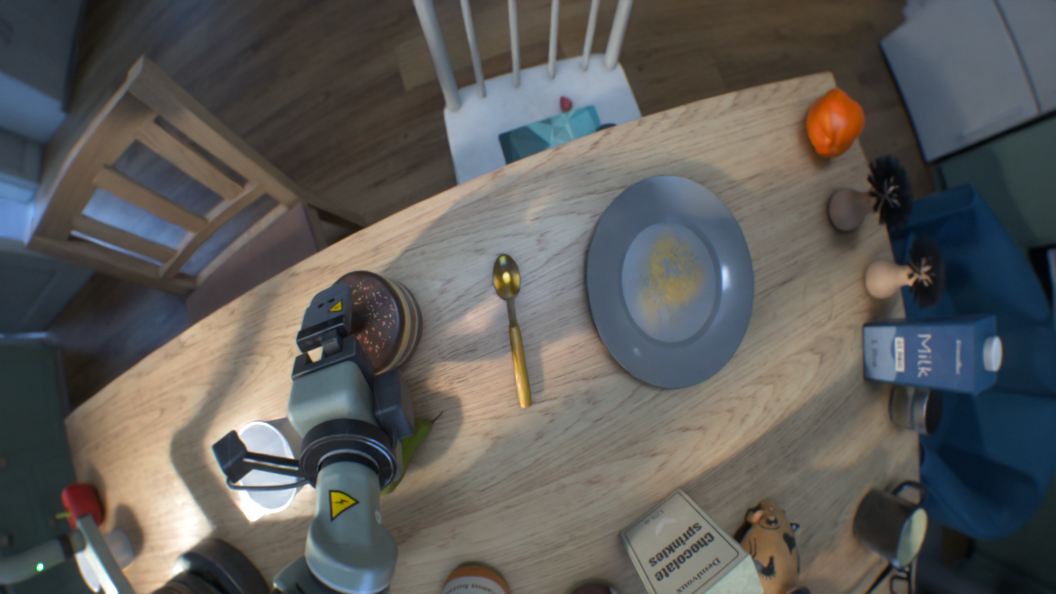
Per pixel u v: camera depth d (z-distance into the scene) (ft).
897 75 3.641
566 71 2.307
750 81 3.825
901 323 1.046
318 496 0.666
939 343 0.842
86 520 0.836
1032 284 1.358
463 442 1.279
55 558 0.631
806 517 1.256
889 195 0.933
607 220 1.233
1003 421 1.634
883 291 1.175
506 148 2.283
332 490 0.660
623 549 1.262
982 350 0.667
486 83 2.307
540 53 3.841
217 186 1.824
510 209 1.302
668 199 1.252
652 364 1.230
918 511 0.987
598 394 1.281
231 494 1.274
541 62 3.837
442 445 1.279
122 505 1.271
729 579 0.775
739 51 3.839
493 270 1.262
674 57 3.835
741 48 3.841
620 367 1.283
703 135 1.308
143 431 1.284
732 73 3.829
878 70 3.841
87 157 1.030
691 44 3.842
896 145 3.799
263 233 2.307
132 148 3.868
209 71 3.885
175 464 1.279
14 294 2.592
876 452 1.260
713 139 1.308
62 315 3.799
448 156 3.807
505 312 1.291
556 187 1.304
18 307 2.822
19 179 3.361
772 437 1.270
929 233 2.133
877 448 1.261
